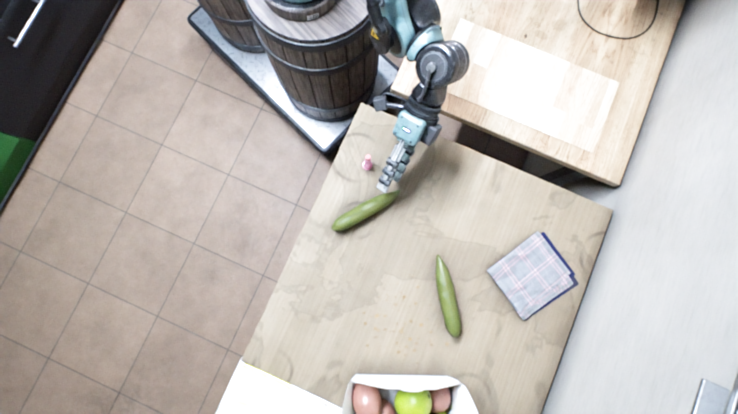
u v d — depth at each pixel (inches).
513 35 36.36
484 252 33.19
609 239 33.23
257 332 32.23
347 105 52.53
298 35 36.19
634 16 36.66
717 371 19.80
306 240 33.29
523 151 64.79
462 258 33.11
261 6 36.58
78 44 64.11
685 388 21.06
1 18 49.55
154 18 67.90
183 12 68.07
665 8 36.78
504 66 35.88
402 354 32.02
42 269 61.91
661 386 22.50
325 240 33.29
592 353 29.25
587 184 40.96
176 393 59.40
